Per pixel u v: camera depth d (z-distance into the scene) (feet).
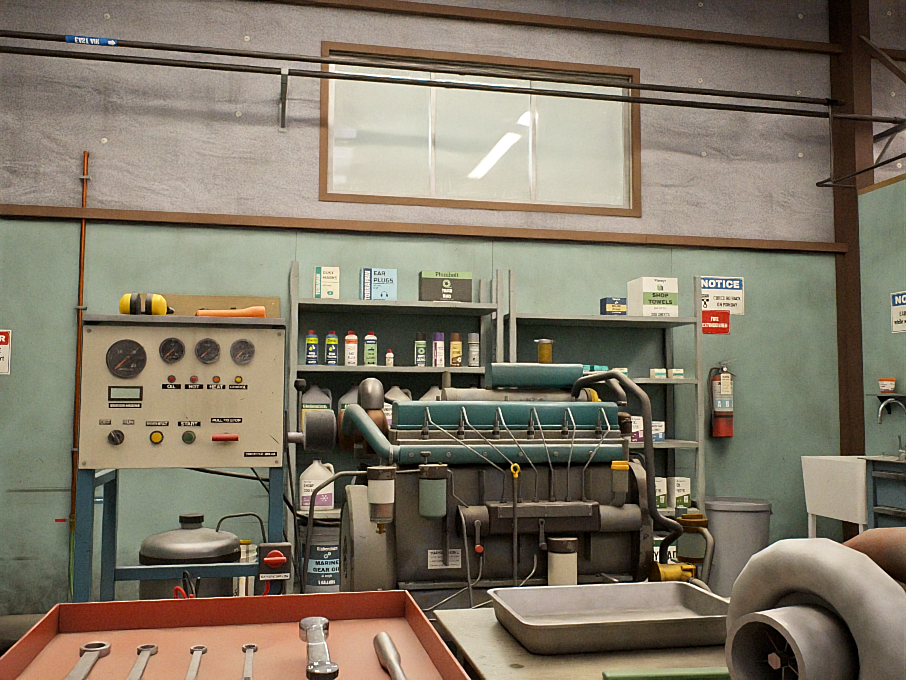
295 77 17.306
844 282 19.438
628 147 18.871
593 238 18.158
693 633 3.549
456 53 17.999
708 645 3.576
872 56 19.903
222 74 17.049
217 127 16.927
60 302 16.112
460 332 17.612
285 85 16.353
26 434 15.839
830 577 2.105
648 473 9.374
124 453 7.720
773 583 2.259
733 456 18.638
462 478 9.346
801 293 19.238
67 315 16.121
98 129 16.503
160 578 8.955
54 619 3.906
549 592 4.090
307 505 15.589
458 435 9.474
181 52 16.891
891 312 17.679
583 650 3.461
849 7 19.479
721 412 18.169
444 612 4.135
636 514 9.406
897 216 17.585
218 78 17.030
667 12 19.060
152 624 4.064
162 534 9.639
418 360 16.224
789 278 19.204
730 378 18.253
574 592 4.113
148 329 7.833
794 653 2.028
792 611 2.142
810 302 19.268
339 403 15.971
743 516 16.834
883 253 17.969
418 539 9.196
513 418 9.737
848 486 15.949
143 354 7.806
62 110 16.381
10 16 16.306
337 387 17.035
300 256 17.065
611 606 4.134
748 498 18.134
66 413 16.001
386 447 9.082
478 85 16.955
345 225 17.122
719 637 3.575
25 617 15.436
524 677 3.167
